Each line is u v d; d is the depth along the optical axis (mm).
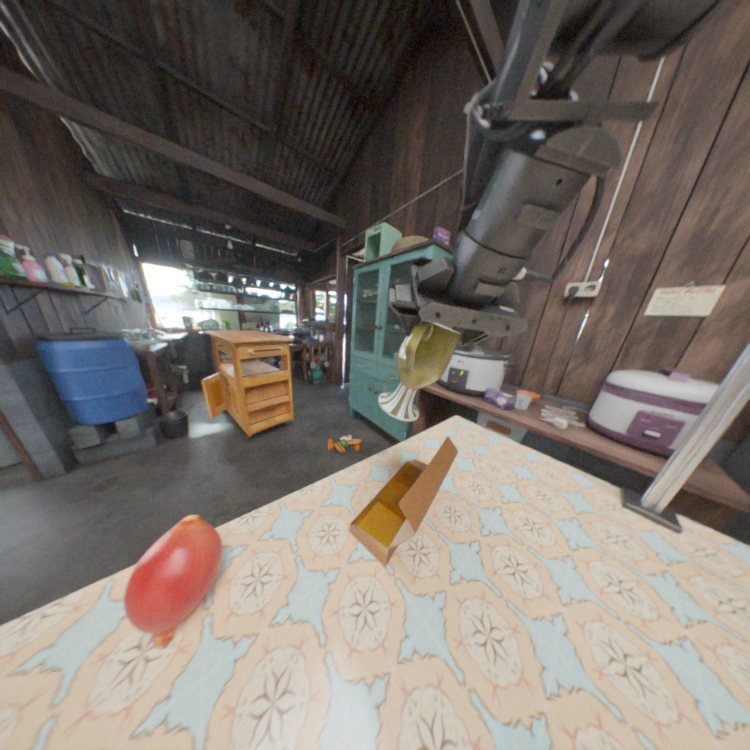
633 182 714
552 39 73
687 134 611
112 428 1316
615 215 763
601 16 62
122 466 1194
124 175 1959
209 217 2266
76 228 1478
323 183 2393
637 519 288
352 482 333
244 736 115
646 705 133
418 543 242
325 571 207
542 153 92
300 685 136
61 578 664
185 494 1052
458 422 581
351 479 340
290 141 1881
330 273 2838
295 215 2847
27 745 105
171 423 1452
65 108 1041
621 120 82
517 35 84
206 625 160
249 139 1817
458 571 214
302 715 124
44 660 133
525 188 105
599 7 61
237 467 1285
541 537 256
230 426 1757
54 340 982
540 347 1034
